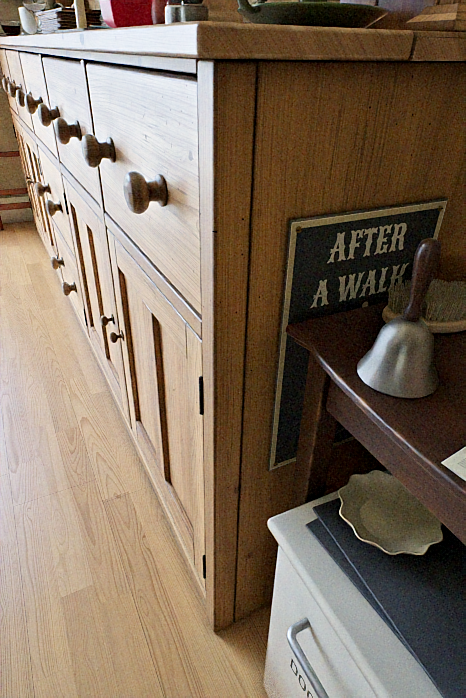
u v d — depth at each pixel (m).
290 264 0.544
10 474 1.235
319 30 0.407
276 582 0.660
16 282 2.243
